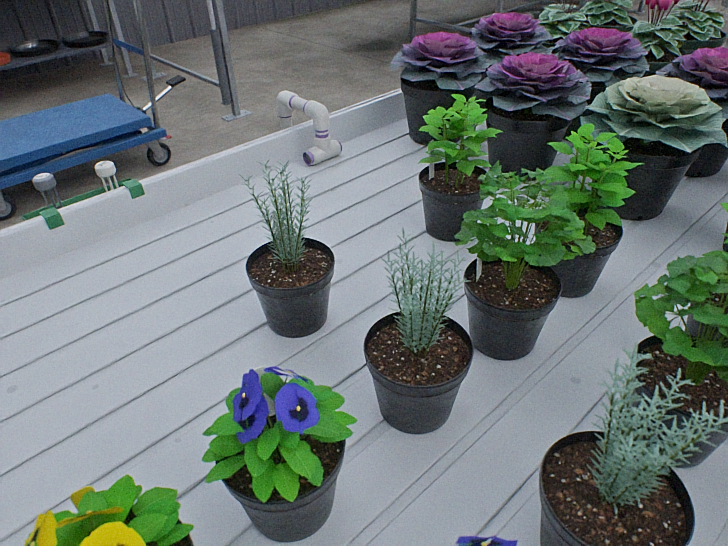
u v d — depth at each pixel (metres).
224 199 1.027
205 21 4.995
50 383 0.669
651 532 0.416
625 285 0.788
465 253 0.863
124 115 2.669
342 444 0.488
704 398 0.514
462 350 0.575
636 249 0.858
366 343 0.582
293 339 0.719
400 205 0.990
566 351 0.694
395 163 1.128
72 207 0.902
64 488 0.554
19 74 4.186
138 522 0.378
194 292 0.804
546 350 0.689
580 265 0.721
